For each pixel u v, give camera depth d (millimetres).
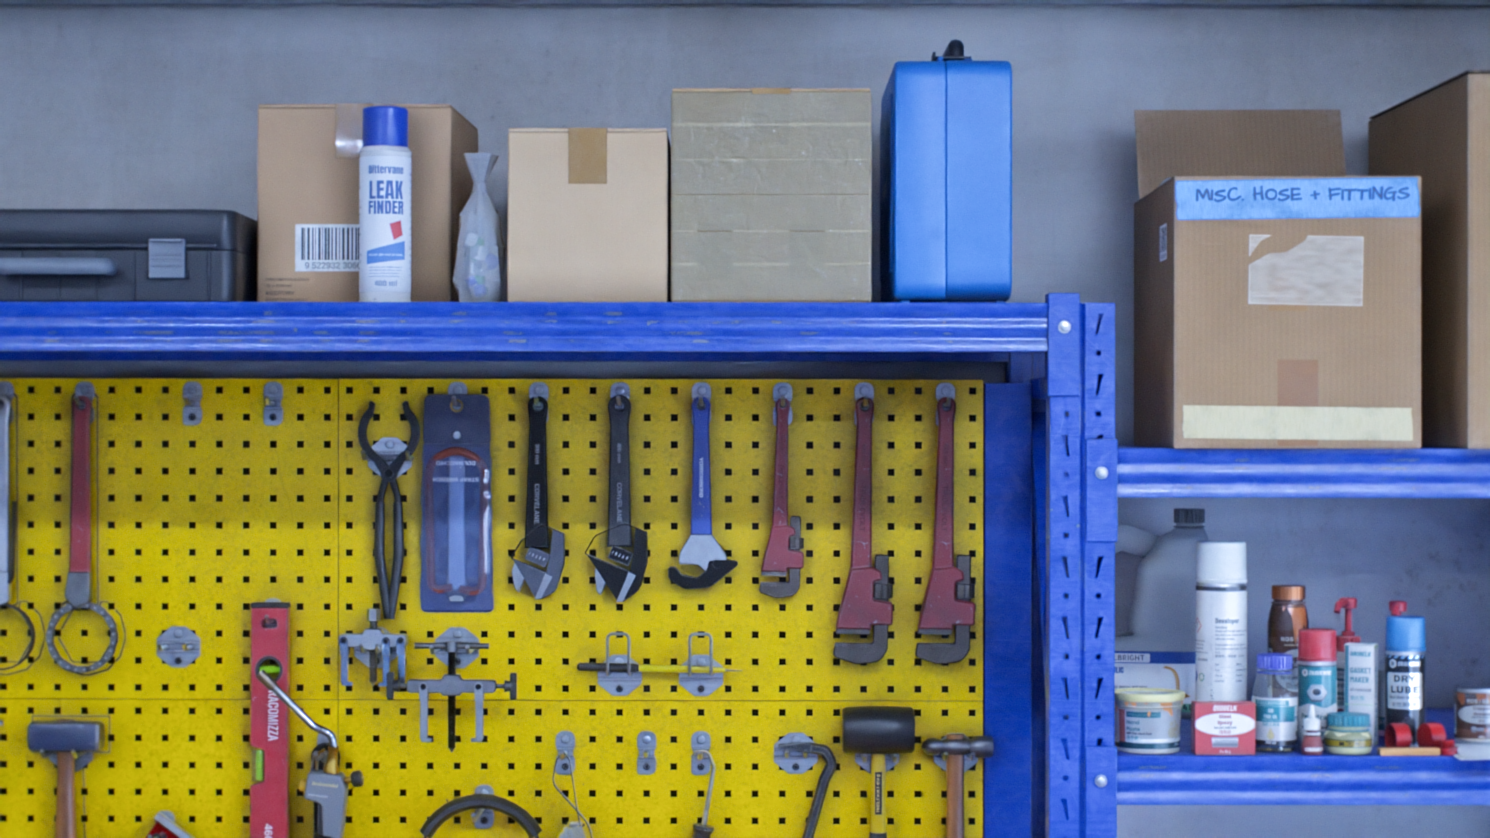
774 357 4021
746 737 3979
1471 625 4076
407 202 3523
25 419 3985
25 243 3485
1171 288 3470
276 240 3592
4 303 3466
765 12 4083
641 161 3503
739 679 3979
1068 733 3458
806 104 3501
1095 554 3459
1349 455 3458
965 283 3496
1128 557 4078
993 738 3978
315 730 3895
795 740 3975
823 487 3979
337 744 3981
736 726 3979
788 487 3979
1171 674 3895
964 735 3975
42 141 4087
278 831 3944
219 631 4001
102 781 3983
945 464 3946
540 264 3503
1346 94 4078
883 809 3931
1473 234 3432
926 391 3979
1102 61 4080
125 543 3984
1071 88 4080
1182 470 3459
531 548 3953
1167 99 4080
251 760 3982
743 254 3502
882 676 3978
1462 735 3572
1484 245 3432
